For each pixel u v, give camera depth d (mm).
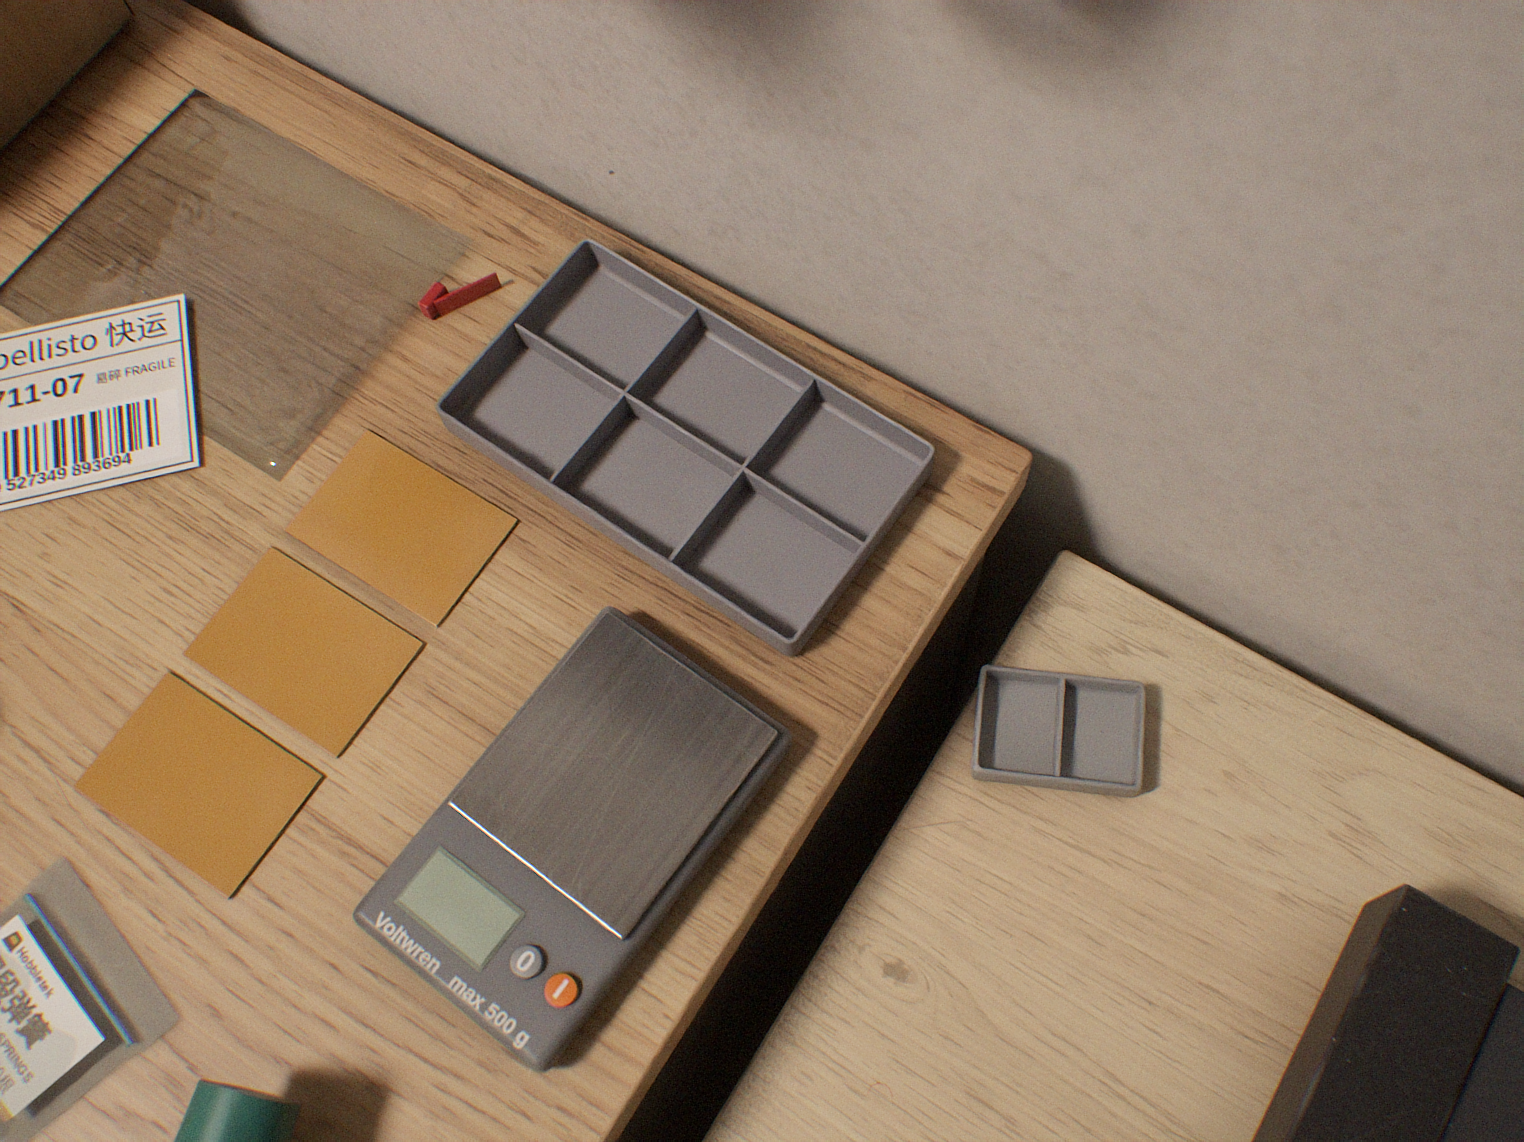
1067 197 413
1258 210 374
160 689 488
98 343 541
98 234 564
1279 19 321
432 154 575
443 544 506
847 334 555
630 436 521
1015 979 502
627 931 434
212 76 594
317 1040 443
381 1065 440
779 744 460
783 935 663
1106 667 546
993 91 393
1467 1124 438
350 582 503
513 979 433
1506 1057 445
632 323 540
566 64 508
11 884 465
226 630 495
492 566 504
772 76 445
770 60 439
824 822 590
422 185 569
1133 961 504
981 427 520
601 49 487
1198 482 500
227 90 591
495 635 494
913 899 514
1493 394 381
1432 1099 435
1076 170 401
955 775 531
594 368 532
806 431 520
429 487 515
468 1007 431
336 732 480
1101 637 551
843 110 439
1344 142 339
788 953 722
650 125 510
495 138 587
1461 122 316
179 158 577
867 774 638
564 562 504
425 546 506
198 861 464
